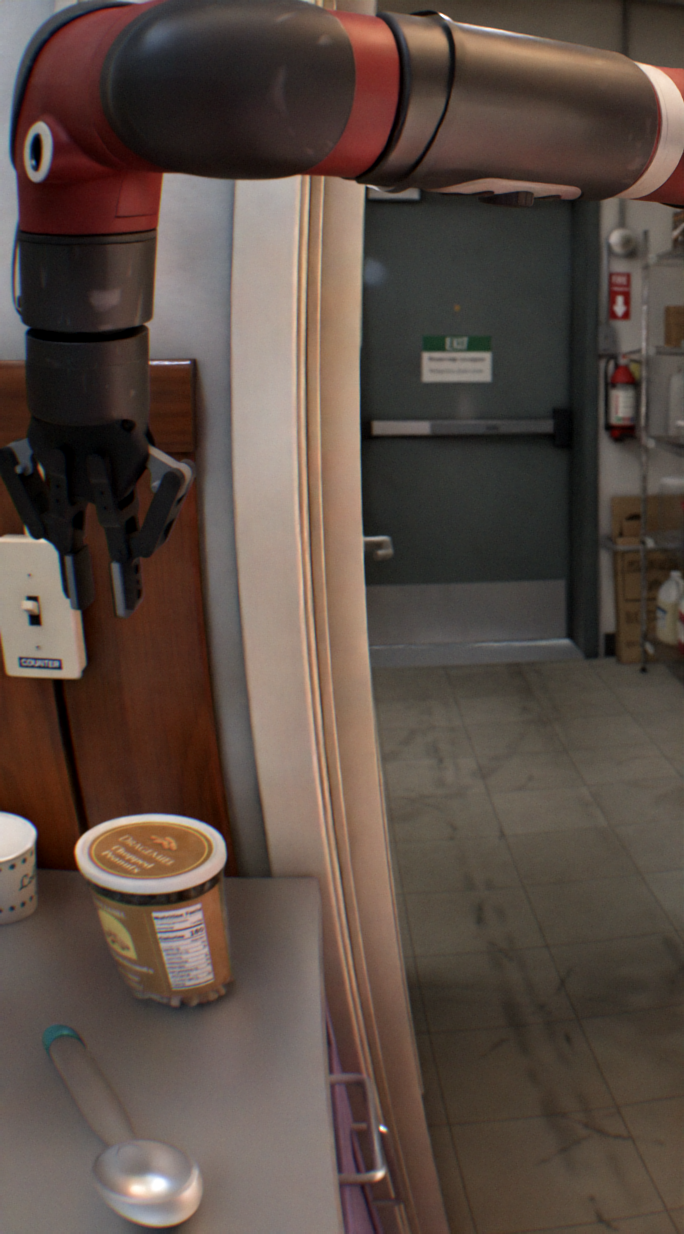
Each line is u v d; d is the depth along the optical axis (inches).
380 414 173.94
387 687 155.33
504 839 105.68
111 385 19.83
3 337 29.39
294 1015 23.57
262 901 29.78
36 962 23.11
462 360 177.87
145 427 21.08
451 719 142.96
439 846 102.81
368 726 38.69
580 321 176.40
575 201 180.68
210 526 31.92
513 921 88.01
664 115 23.99
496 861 100.30
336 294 37.78
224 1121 18.32
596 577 175.54
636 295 176.37
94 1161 14.26
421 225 174.67
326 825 33.17
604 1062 66.48
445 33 19.10
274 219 31.53
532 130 20.72
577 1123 58.71
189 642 30.94
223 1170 16.49
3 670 28.84
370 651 173.33
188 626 30.93
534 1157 54.53
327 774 35.36
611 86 22.42
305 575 32.81
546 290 181.83
